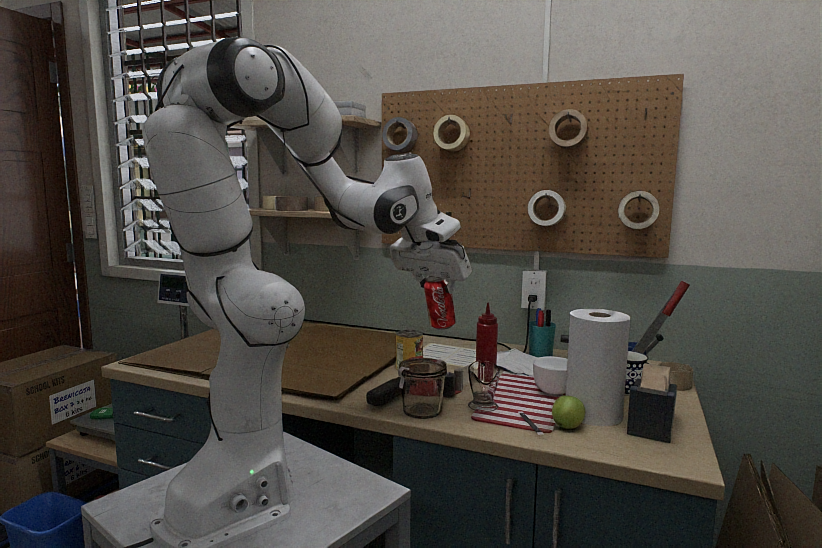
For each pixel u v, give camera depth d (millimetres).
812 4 1343
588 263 1639
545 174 1628
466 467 1142
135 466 1550
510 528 1081
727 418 1553
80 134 2397
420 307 1878
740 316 1503
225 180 753
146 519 840
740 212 1467
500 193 1689
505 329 1771
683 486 959
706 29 1436
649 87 1487
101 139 2361
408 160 1056
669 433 1077
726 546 1494
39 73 2327
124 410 1534
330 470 988
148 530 813
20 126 2267
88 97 2329
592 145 1565
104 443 1909
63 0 2320
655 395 1080
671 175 1498
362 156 1880
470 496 1148
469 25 1674
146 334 2419
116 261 2471
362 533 842
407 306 1896
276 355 811
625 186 1547
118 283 2441
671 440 1095
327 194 1076
